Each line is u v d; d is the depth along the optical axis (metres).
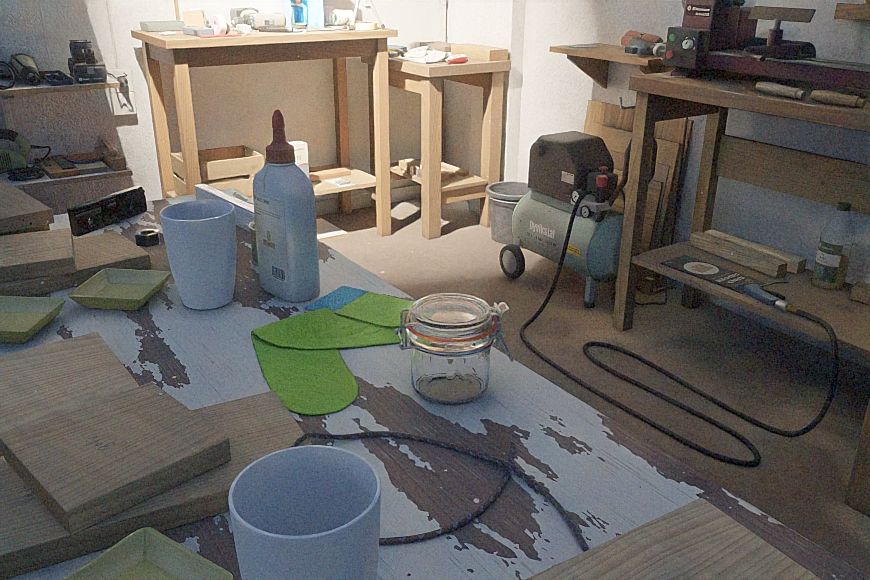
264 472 0.447
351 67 3.540
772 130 2.445
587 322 2.624
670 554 0.477
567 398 0.722
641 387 2.217
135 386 0.697
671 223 2.795
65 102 3.003
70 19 2.922
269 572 0.396
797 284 2.259
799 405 2.146
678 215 2.822
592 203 2.548
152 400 0.637
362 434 0.659
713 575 0.461
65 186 3.100
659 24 2.719
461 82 3.498
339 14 3.208
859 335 1.956
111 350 0.760
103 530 0.529
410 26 3.635
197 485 0.568
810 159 2.273
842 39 2.209
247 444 0.616
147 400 0.637
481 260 3.154
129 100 3.088
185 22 2.926
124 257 0.993
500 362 0.785
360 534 0.402
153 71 3.020
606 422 0.685
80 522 0.519
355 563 0.406
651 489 0.599
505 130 3.433
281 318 0.877
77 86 2.724
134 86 3.119
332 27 3.055
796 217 2.438
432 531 0.547
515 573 0.517
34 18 2.859
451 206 3.834
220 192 1.219
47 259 0.929
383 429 0.673
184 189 3.045
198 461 0.574
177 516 0.553
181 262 0.864
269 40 2.829
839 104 1.834
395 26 3.593
